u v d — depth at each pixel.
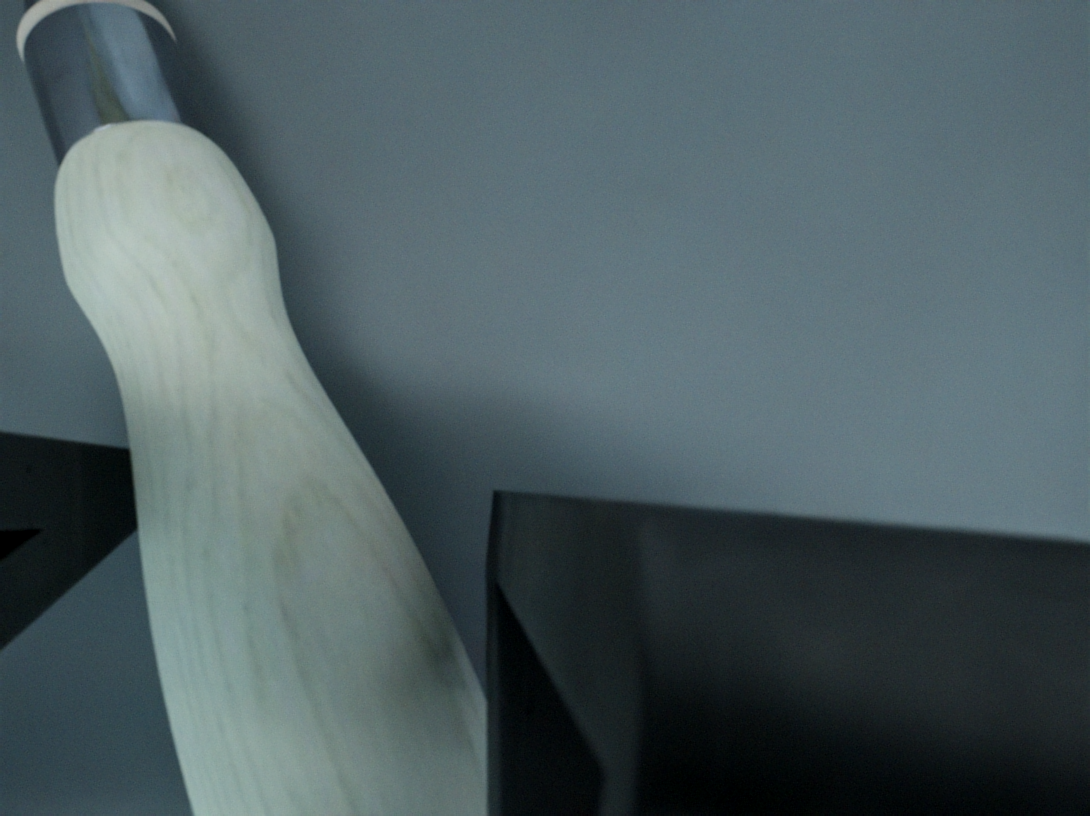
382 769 0.074
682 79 0.125
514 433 0.113
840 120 0.125
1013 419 0.118
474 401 0.113
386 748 0.075
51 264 0.112
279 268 0.115
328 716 0.074
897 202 0.123
